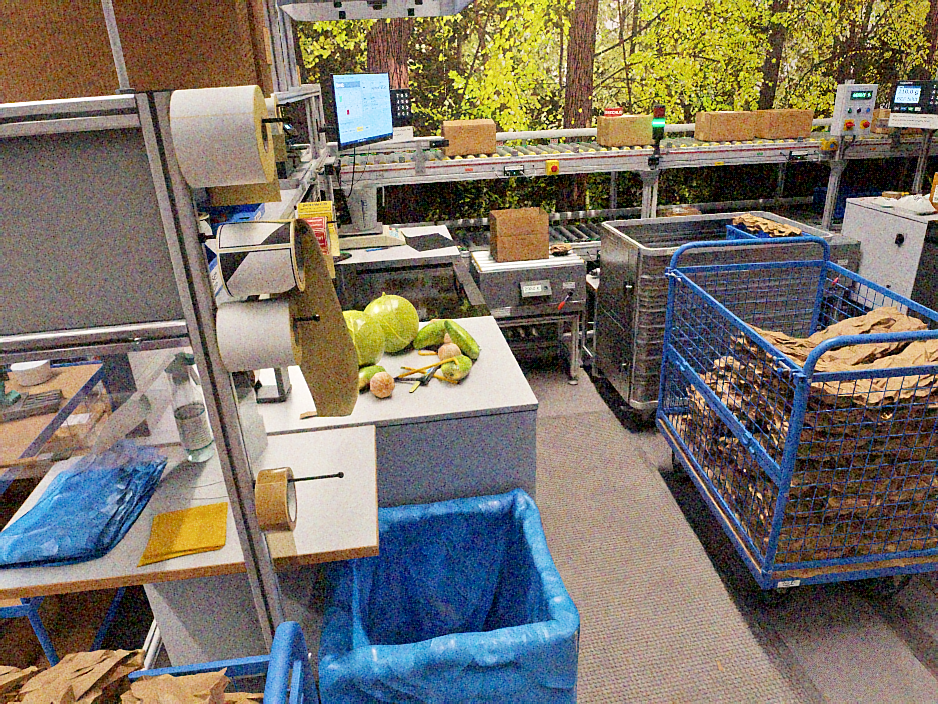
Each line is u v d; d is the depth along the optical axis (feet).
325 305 3.259
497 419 5.371
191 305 2.922
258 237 2.799
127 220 2.785
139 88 2.837
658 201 15.029
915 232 11.230
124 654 2.695
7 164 2.616
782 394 6.383
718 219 11.752
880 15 14.024
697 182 14.984
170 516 4.107
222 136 2.530
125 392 4.899
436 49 12.982
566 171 12.471
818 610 7.249
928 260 11.009
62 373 7.186
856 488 6.455
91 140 2.633
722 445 7.978
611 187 14.554
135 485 4.416
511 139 13.627
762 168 15.086
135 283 2.900
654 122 12.154
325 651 4.054
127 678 2.815
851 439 5.961
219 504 4.209
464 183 14.175
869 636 6.864
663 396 9.560
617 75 13.729
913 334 5.495
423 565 5.501
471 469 5.534
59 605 6.909
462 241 14.368
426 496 5.577
